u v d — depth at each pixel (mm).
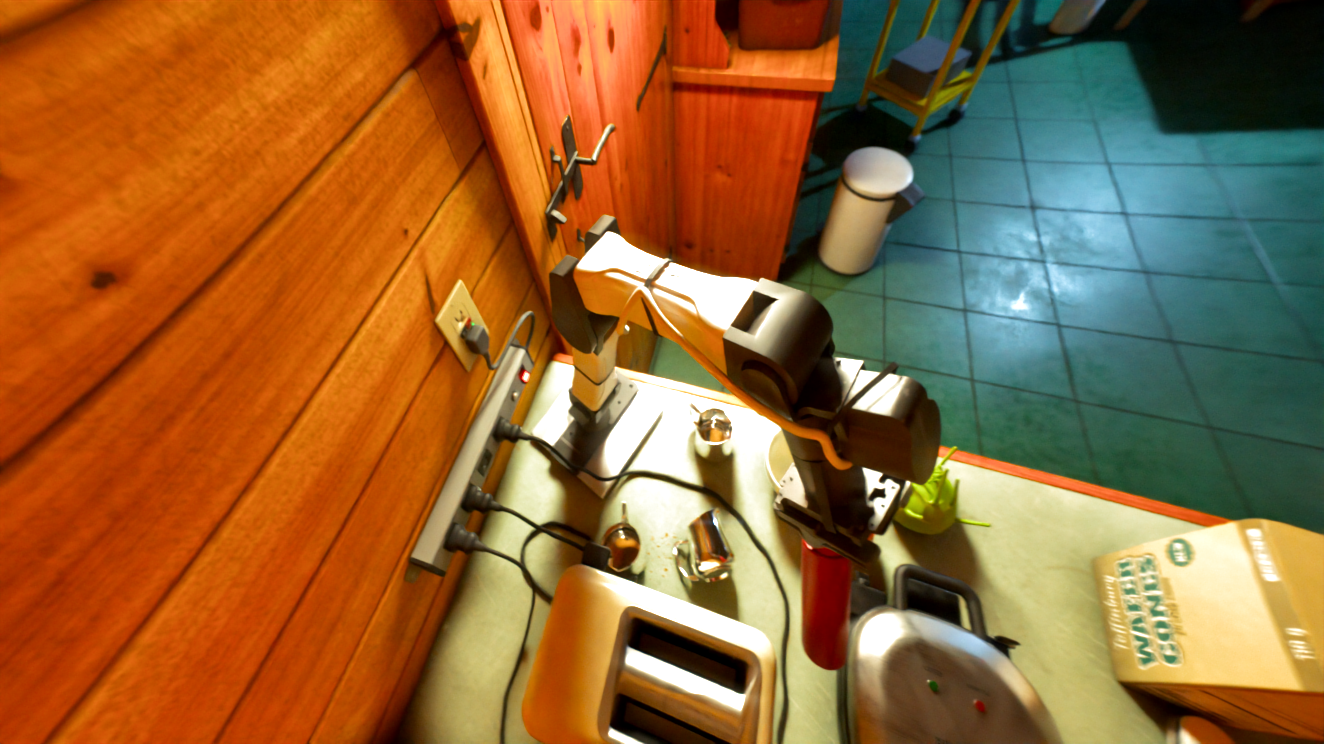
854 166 1891
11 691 320
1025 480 779
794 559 749
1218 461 1633
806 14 1426
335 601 533
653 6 1231
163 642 383
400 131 508
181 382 356
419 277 572
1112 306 1948
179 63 329
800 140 1599
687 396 916
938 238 2218
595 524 808
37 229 287
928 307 2029
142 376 336
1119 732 629
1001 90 2715
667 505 812
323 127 425
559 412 911
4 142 275
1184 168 2271
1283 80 2472
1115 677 653
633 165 1291
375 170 484
